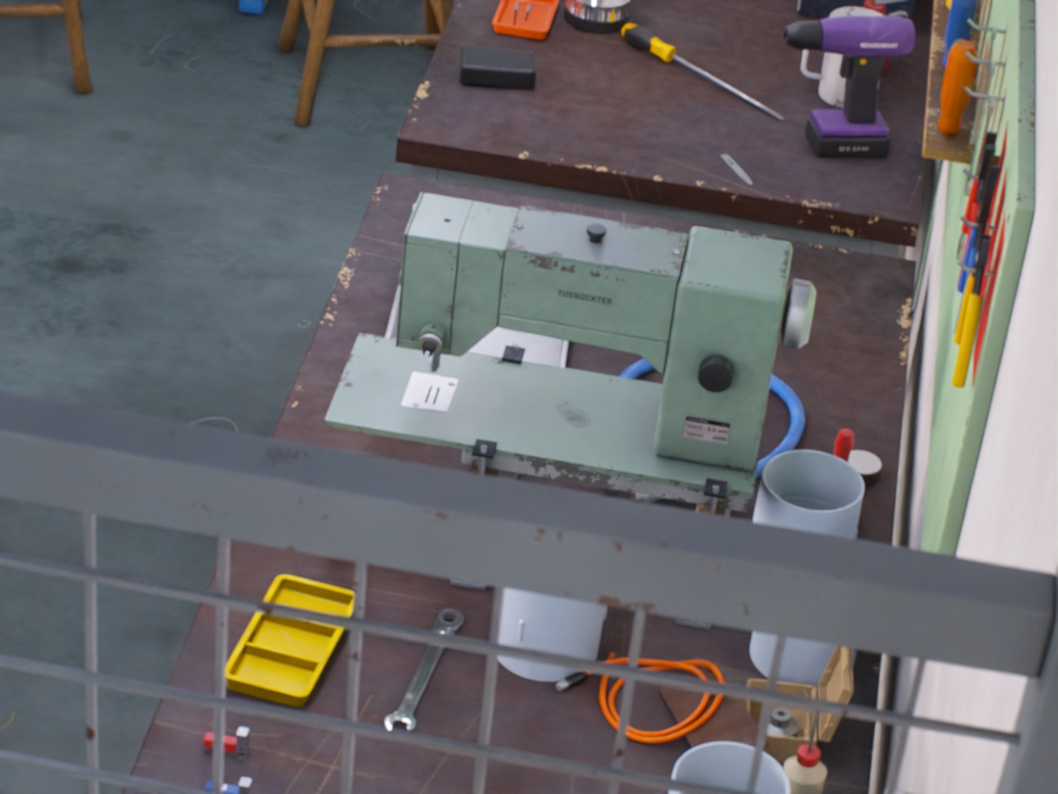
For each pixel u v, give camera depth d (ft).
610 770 3.206
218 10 19.373
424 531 3.006
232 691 9.253
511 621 9.361
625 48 13.439
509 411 9.810
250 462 3.024
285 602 9.652
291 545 3.049
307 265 16.673
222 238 16.841
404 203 12.013
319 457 3.044
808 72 13.134
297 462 3.033
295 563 9.860
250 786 8.754
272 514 3.028
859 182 12.551
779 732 9.252
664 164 12.515
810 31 12.346
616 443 9.708
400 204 12.003
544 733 9.226
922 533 9.708
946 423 8.669
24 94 18.123
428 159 12.526
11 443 3.034
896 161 12.751
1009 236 7.502
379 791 8.914
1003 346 7.709
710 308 9.257
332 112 18.282
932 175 13.073
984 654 2.975
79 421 3.058
